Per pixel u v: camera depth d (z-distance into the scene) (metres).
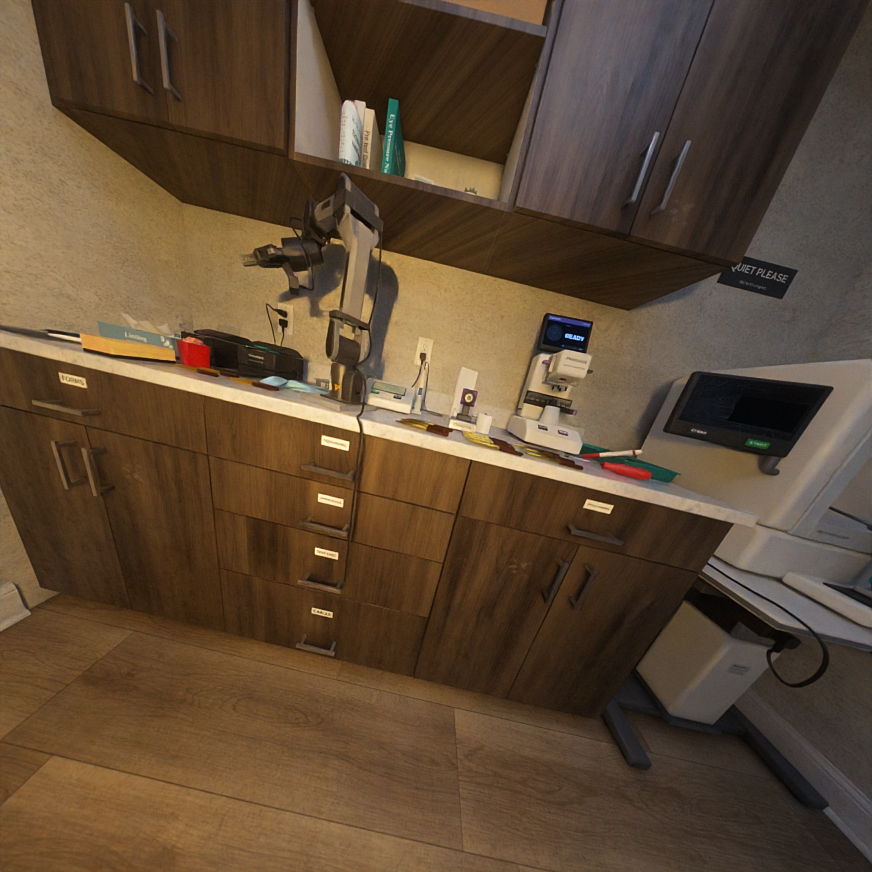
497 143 0.692
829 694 0.694
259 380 0.636
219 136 0.536
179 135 0.557
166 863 0.397
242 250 0.881
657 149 0.490
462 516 0.502
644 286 0.698
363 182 0.570
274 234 0.860
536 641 0.592
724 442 0.587
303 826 0.459
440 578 0.553
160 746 0.508
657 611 0.540
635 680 0.852
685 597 1.091
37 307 0.591
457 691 0.733
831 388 0.490
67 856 0.384
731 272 0.800
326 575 0.574
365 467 0.482
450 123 0.670
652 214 0.519
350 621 0.614
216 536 0.561
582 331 0.712
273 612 0.624
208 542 0.568
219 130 0.528
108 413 0.484
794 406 0.519
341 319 0.472
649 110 0.474
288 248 0.568
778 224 0.757
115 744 0.497
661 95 0.466
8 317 0.554
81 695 0.549
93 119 0.567
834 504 0.667
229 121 0.523
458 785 0.554
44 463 0.532
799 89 0.451
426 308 0.899
